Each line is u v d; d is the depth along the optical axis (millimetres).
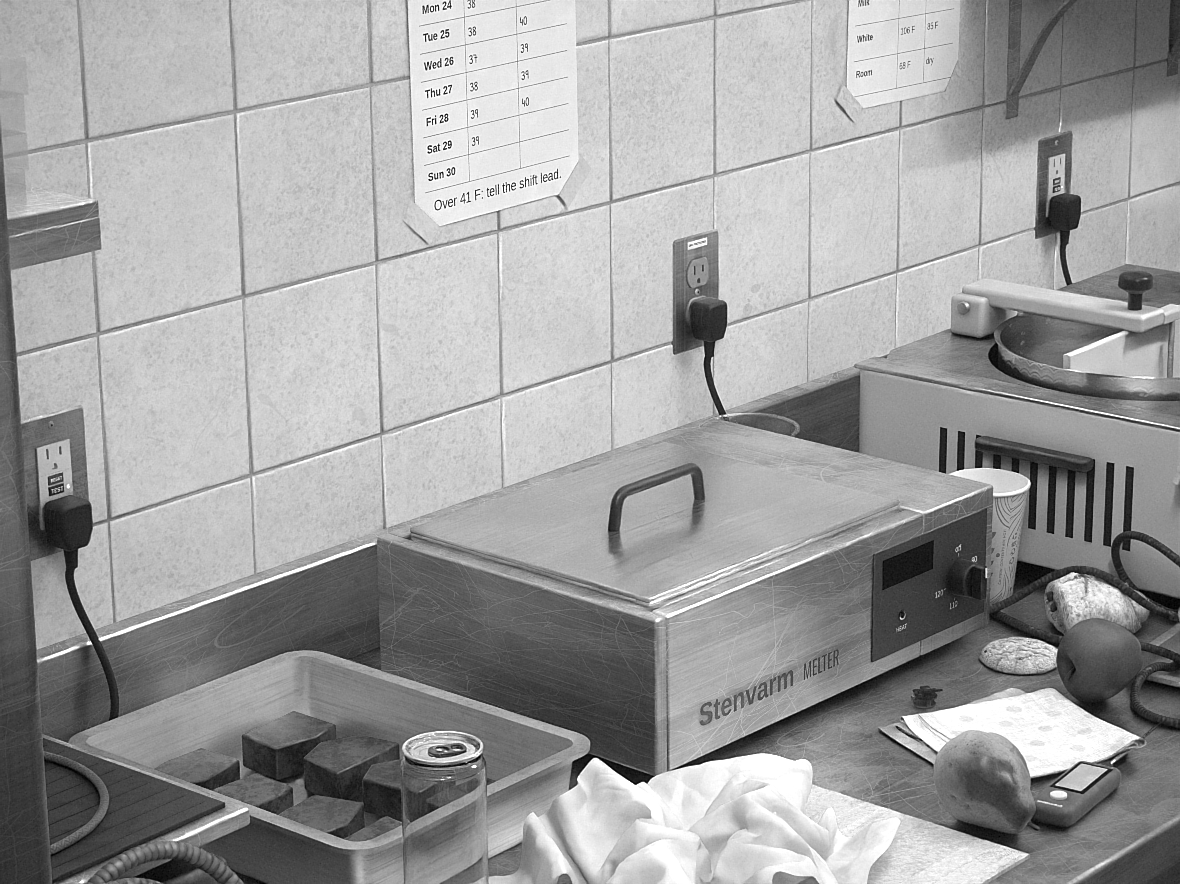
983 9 3227
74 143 2321
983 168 3284
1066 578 2681
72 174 2323
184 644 2474
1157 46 3515
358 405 2611
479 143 2663
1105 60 3433
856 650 2508
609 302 2843
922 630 2574
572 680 2378
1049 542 2788
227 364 2484
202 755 2345
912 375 2847
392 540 2489
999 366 2898
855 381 3134
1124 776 2368
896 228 3180
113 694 2398
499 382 2745
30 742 1274
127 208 2371
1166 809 2306
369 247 2585
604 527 2492
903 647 2557
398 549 2484
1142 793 2336
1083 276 3485
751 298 3010
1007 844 2248
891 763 2397
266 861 2179
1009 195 3334
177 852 1989
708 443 2743
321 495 2597
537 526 2496
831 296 3114
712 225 2941
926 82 3168
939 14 3163
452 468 2719
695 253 2925
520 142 2703
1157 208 3584
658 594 2334
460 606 2448
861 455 2703
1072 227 3390
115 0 2323
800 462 2684
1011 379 2829
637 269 2865
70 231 1947
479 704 2353
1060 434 2753
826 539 2480
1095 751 2392
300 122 2496
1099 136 3454
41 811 1287
